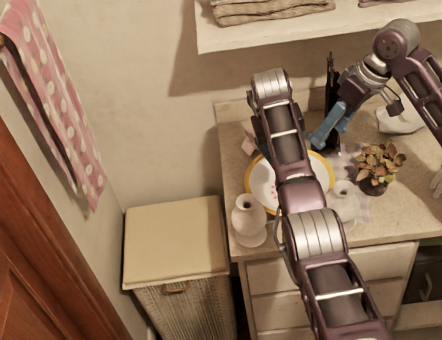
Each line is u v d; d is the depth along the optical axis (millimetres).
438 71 888
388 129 1341
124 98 1371
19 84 911
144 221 1582
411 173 1241
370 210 1181
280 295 1307
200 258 1467
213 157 1566
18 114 997
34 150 1051
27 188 966
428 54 875
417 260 1401
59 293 1204
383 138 1332
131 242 1535
